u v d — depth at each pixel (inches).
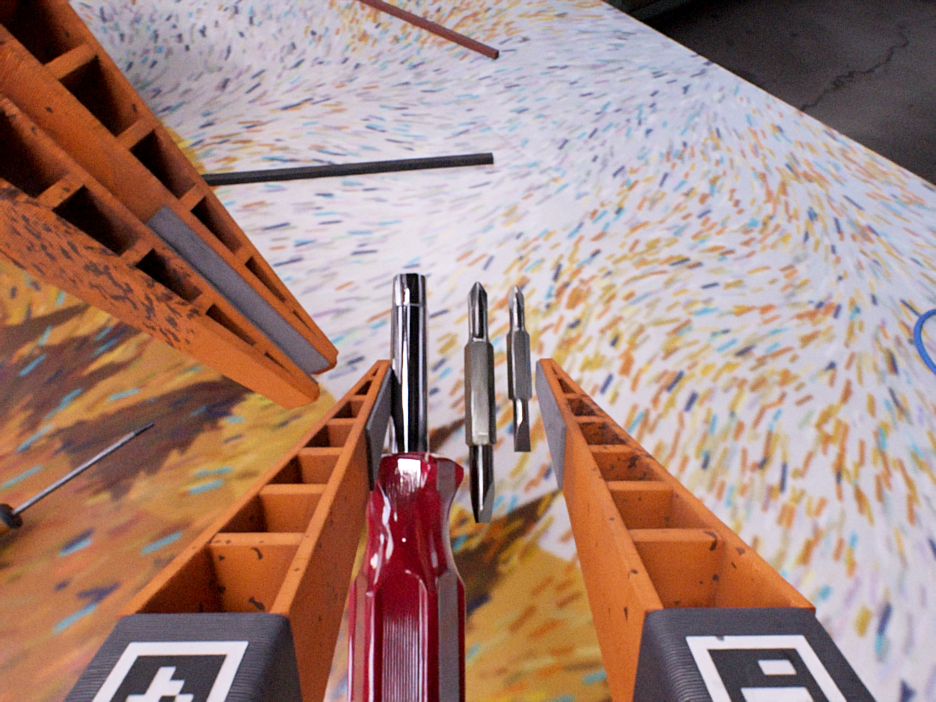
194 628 2.66
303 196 22.62
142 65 27.39
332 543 3.64
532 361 18.59
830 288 20.95
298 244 21.13
